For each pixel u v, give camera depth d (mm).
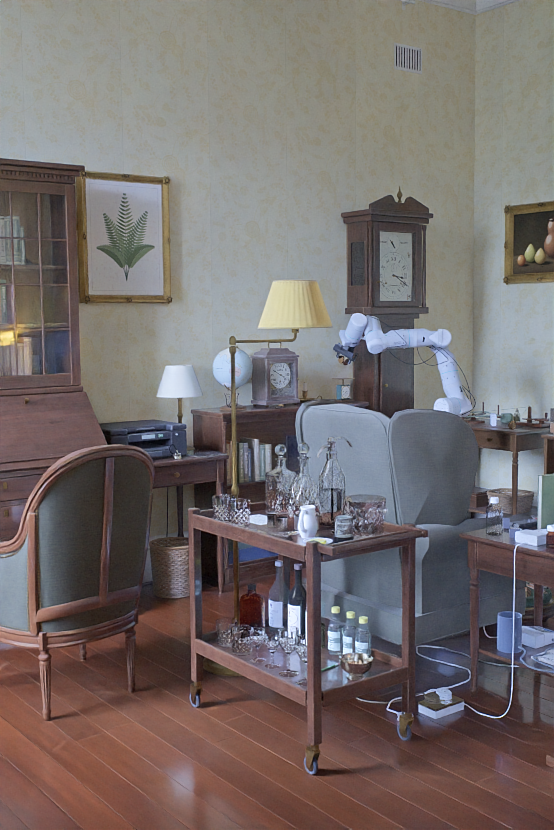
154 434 4908
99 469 3439
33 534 3373
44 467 4390
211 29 5382
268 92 5636
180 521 5404
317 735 3047
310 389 5976
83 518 3433
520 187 6387
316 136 5864
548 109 6173
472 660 3673
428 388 6576
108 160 5074
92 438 4602
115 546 3550
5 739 3368
